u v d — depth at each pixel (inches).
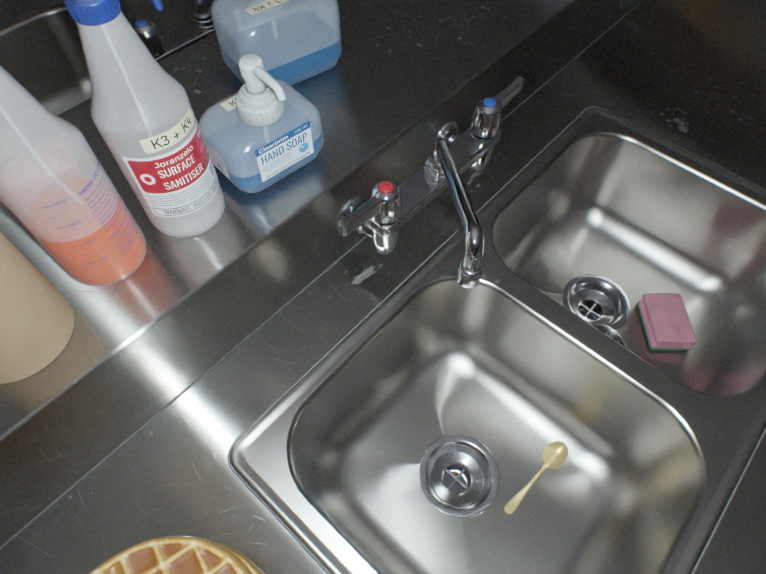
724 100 37.37
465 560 28.02
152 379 22.70
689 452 24.34
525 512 29.35
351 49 30.49
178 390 24.77
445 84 28.84
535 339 28.80
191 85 28.55
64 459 21.30
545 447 30.97
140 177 19.60
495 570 27.77
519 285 28.59
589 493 29.83
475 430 31.85
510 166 33.58
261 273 24.36
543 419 31.82
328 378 25.60
